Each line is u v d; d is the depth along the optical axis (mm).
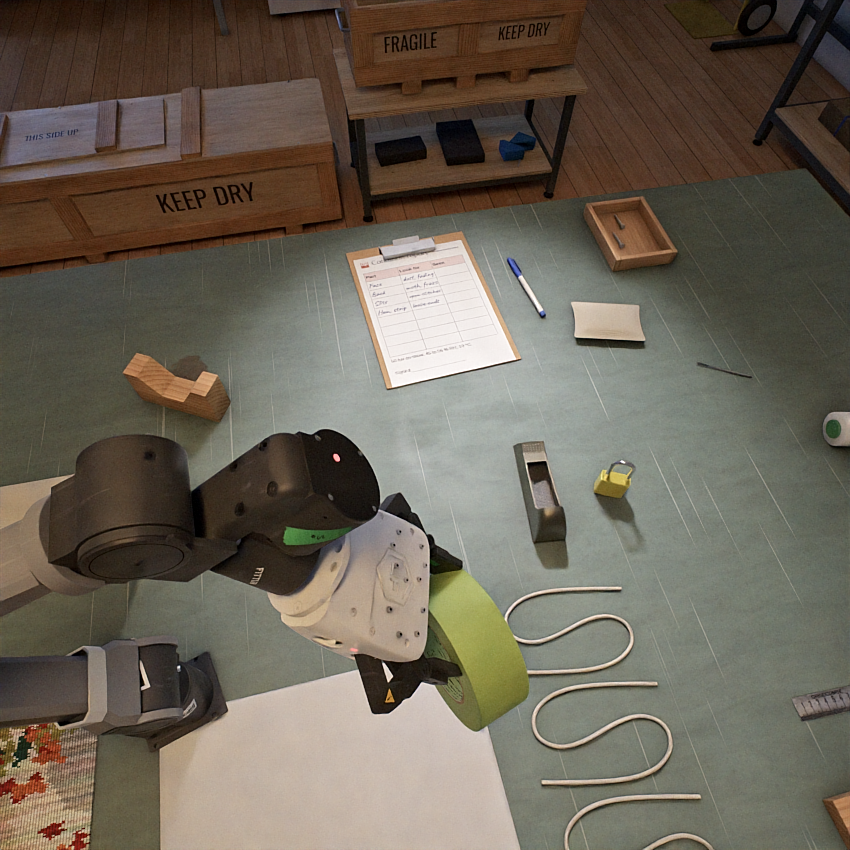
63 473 868
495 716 470
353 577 381
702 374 960
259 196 2271
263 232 2441
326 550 379
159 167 2065
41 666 507
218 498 312
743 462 876
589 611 763
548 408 926
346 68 2185
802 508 837
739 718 698
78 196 2116
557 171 2444
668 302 1042
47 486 700
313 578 374
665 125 2839
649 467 872
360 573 386
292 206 2341
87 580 294
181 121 2146
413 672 425
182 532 285
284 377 957
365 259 1092
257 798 656
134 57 3173
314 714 700
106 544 265
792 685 716
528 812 649
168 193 2180
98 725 540
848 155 2413
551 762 674
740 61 3146
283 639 746
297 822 644
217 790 660
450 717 699
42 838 636
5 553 299
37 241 2238
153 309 1034
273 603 387
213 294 1052
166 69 3108
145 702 570
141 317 1025
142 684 578
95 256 2326
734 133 2806
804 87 3014
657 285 1063
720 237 1130
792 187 1209
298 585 361
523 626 754
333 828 641
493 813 648
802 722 695
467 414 920
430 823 644
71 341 998
